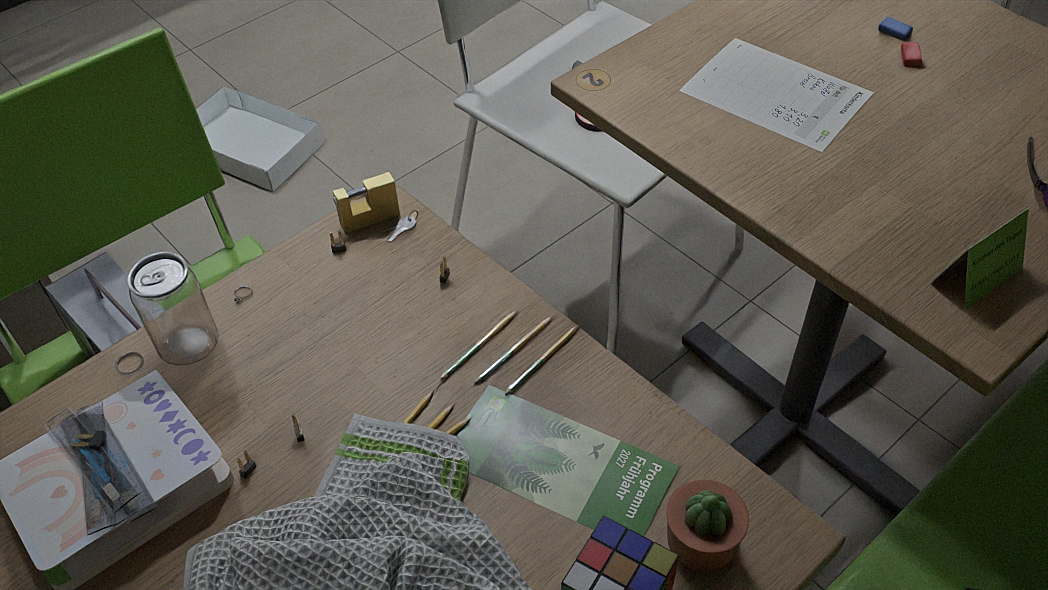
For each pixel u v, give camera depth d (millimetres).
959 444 1825
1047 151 1240
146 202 1433
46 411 1025
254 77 2605
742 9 1459
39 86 1265
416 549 869
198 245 2210
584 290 2093
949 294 1093
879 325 2010
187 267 996
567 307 2064
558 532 920
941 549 1199
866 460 1769
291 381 1041
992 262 1073
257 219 2259
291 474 968
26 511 910
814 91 1327
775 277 2102
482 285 1121
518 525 926
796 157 1246
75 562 893
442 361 1053
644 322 2032
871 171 1225
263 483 962
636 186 1634
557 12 2761
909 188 1204
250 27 2754
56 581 882
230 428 1005
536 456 971
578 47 1888
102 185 1379
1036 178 1163
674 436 984
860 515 1737
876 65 1363
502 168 2348
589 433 988
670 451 973
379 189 1156
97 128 1337
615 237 1716
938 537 1209
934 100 1311
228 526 924
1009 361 1032
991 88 1324
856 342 1940
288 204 2288
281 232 2230
